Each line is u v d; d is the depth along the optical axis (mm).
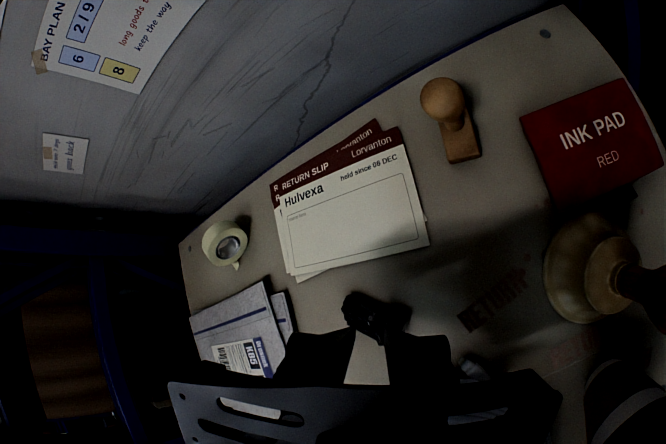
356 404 69
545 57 154
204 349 364
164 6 153
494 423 63
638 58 98
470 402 65
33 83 125
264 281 312
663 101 365
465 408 65
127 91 219
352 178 249
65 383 270
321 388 71
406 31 269
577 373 126
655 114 450
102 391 334
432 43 294
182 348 723
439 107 148
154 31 171
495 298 176
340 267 255
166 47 195
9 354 238
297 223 282
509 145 177
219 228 297
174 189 447
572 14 130
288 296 289
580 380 123
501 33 175
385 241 226
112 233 357
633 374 70
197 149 370
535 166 165
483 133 189
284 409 72
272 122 374
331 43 266
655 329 86
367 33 263
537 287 158
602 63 121
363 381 231
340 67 308
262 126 375
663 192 94
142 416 363
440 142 209
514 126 174
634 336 100
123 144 288
